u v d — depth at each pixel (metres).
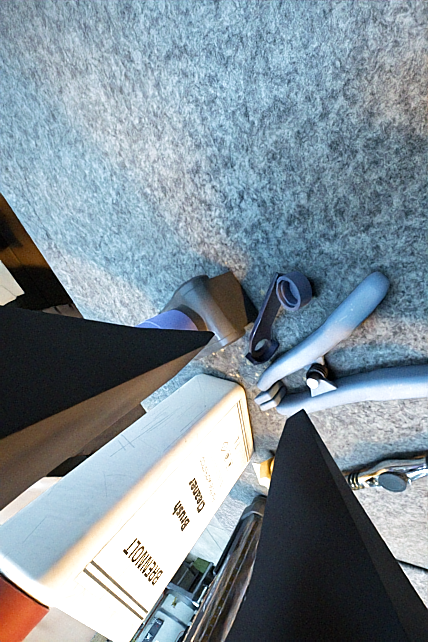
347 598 0.052
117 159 0.180
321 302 0.178
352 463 0.253
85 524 0.140
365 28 0.107
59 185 0.212
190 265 0.204
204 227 0.182
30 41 0.161
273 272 0.180
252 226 0.169
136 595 0.170
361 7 0.105
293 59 0.120
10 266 1.791
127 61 0.147
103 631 0.153
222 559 0.313
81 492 0.155
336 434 0.240
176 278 0.216
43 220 0.241
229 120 0.143
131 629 0.173
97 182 0.196
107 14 0.139
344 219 0.146
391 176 0.129
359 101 0.119
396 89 0.113
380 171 0.129
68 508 0.147
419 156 0.121
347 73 0.116
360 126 0.124
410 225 0.136
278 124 0.135
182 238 0.194
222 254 0.188
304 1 0.110
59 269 0.267
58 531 0.137
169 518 0.185
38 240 0.256
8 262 1.774
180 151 0.161
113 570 0.149
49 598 0.121
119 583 0.155
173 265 0.210
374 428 0.219
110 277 0.246
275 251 0.171
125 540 0.153
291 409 0.211
